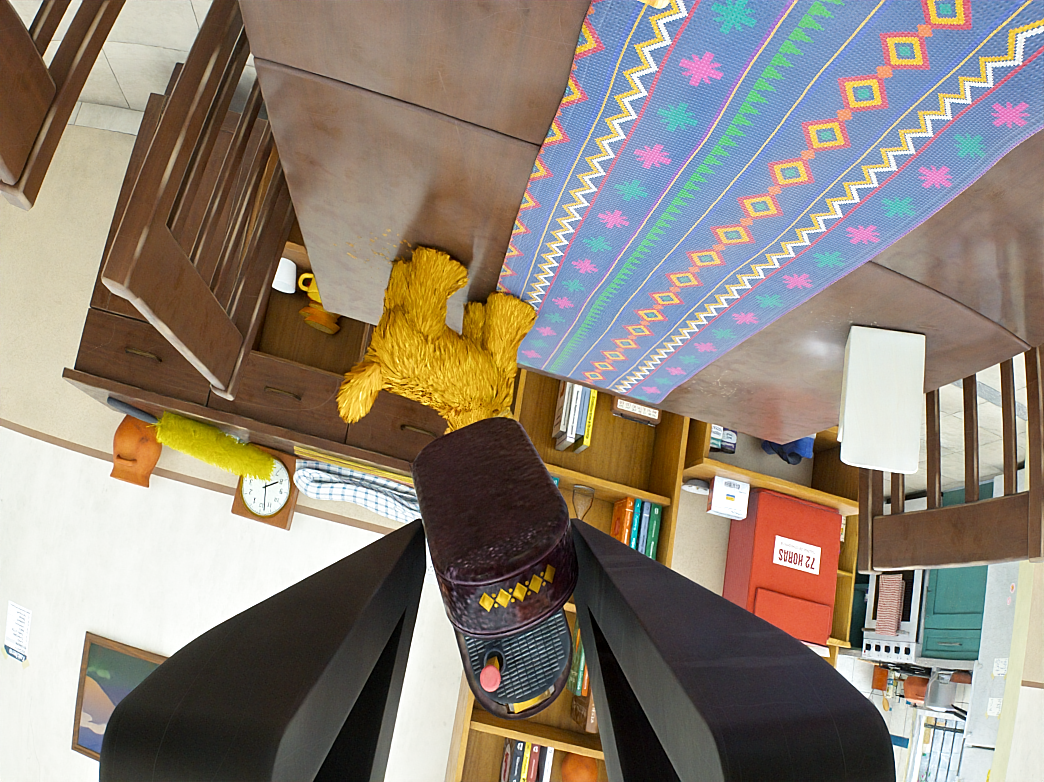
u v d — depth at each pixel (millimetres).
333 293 1100
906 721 4854
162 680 78
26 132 445
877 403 764
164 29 1910
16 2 1766
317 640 90
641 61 499
